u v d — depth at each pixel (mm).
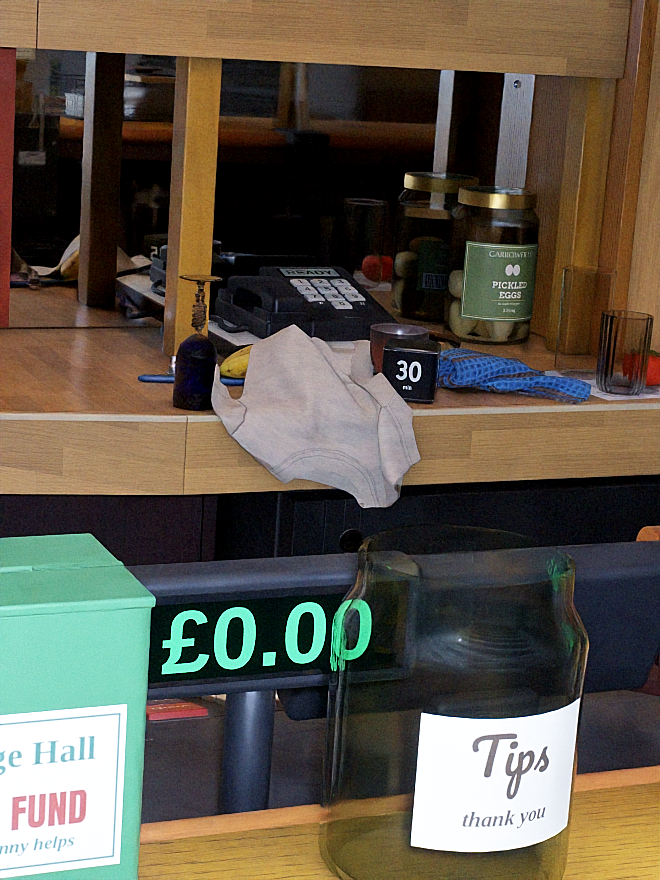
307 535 2263
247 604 824
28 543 672
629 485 2429
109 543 2400
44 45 2303
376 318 2567
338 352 2464
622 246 2649
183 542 2439
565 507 2396
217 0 2373
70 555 662
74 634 616
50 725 620
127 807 638
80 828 633
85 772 629
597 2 2579
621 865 753
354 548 2290
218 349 2491
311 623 838
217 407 2199
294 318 2498
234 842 750
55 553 663
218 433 2193
